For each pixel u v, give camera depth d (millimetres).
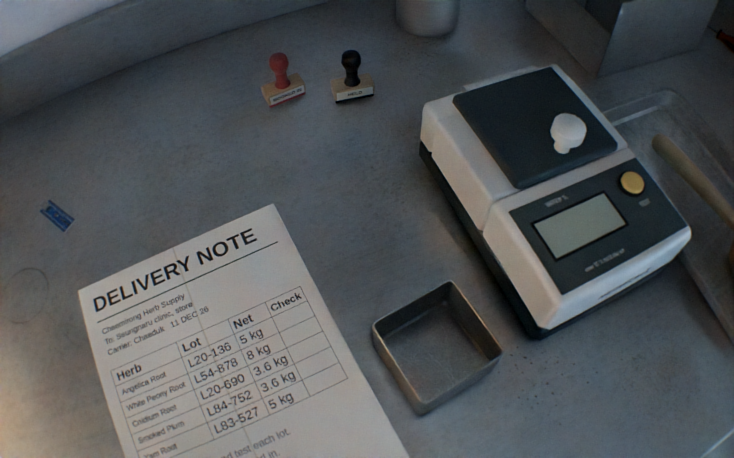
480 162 429
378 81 598
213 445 386
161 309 450
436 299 434
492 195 411
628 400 395
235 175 530
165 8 588
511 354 424
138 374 417
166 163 541
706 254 466
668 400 392
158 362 423
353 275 468
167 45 633
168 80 613
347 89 567
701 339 419
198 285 463
